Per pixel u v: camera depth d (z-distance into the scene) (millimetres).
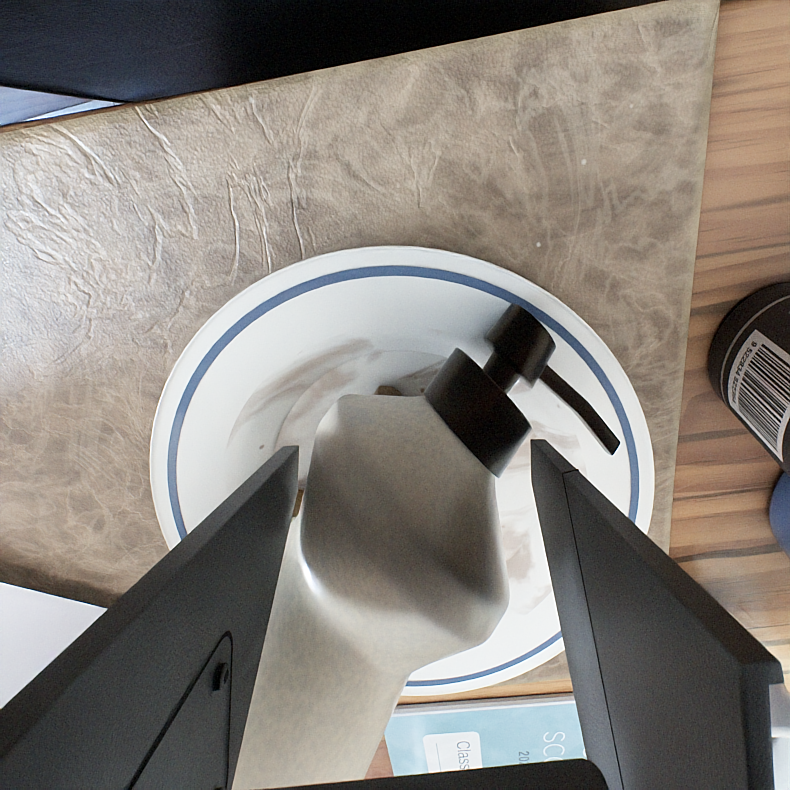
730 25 121
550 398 143
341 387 155
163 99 128
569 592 81
